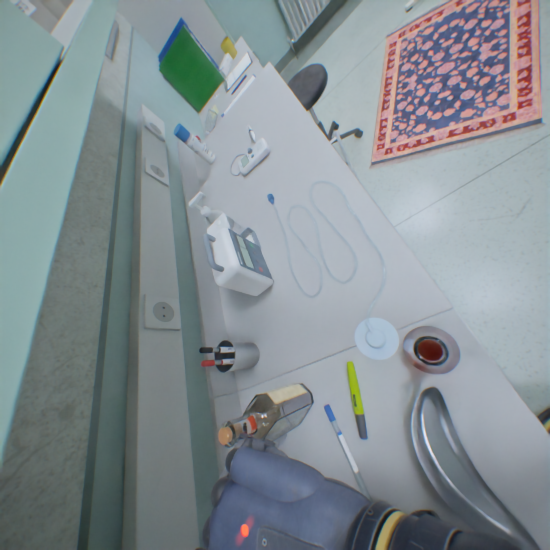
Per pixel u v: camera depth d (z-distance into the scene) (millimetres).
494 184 1097
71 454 323
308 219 609
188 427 426
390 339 421
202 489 433
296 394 440
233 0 1928
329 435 443
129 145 794
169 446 385
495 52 1234
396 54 1616
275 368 554
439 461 341
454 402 349
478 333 998
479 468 317
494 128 1148
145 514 319
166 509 340
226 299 726
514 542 276
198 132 1435
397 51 1617
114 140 744
